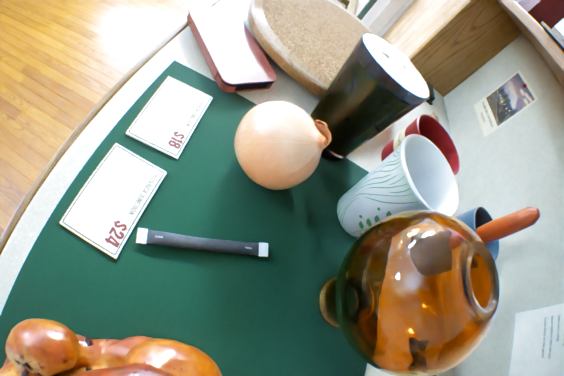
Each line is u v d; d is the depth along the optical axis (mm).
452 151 340
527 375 170
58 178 188
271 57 331
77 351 116
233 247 221
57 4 1198
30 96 948
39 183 178
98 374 103
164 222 212
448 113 552
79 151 205
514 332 221
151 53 281
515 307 239
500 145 378
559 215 231
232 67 297
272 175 218
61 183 188
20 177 817
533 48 346
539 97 317
